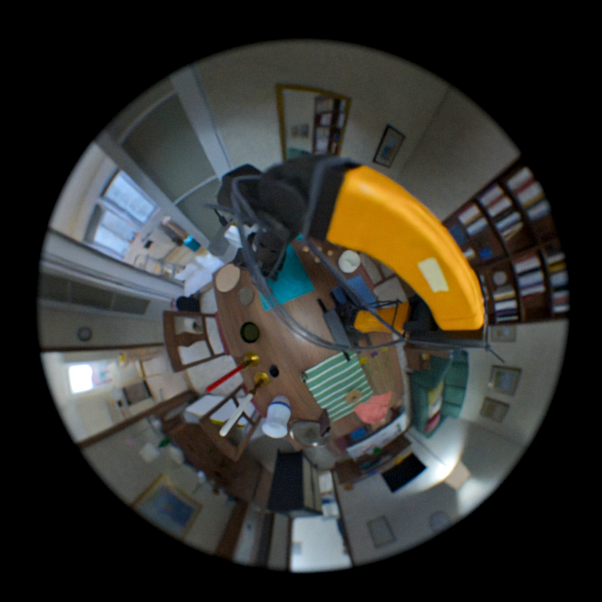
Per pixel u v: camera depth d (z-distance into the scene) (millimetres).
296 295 526
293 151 328
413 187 486
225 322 497
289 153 339
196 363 458
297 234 116
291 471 435
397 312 166
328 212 53
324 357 478
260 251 151
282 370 464
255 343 484
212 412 348
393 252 58
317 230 72
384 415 381
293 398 436
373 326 239
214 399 884
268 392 439
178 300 863
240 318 503
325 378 457
